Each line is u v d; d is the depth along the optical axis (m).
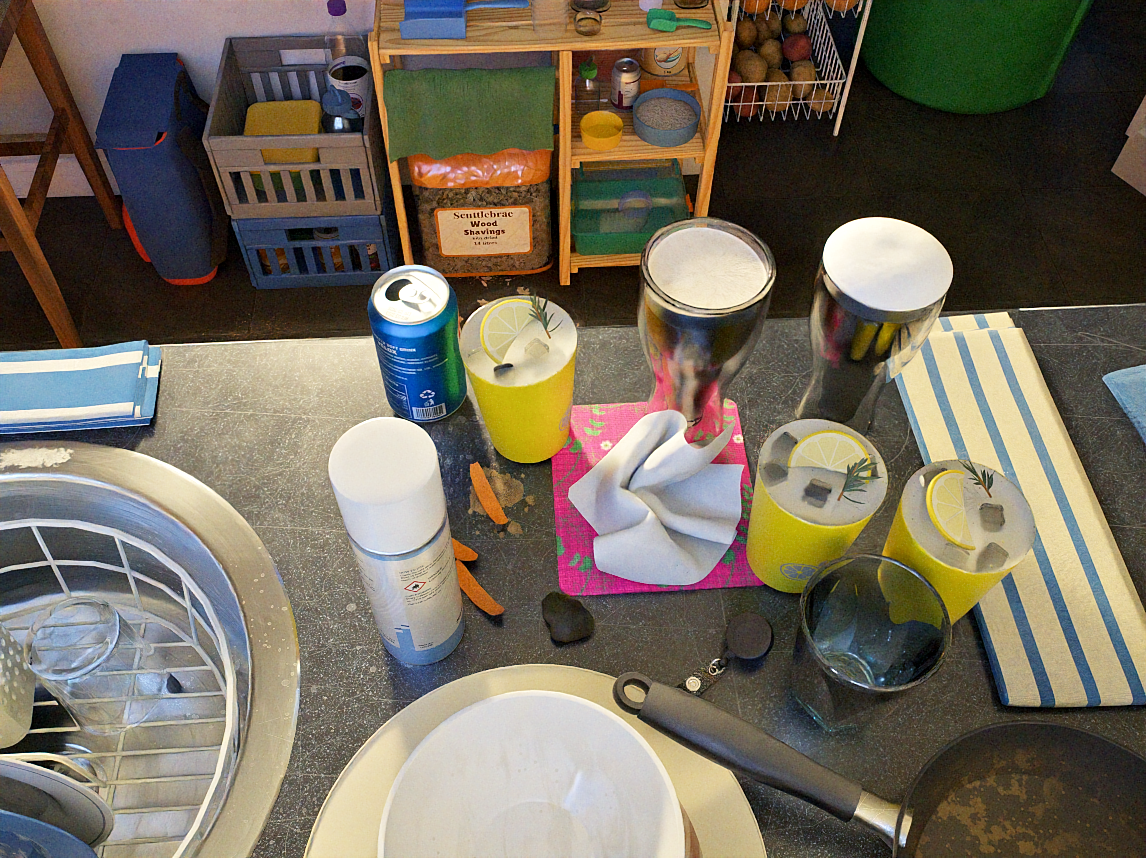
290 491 0.793
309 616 0.733
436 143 1.836
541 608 0.739
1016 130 2.471
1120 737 0.690
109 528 0.808
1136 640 0.717
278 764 0.671
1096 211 2.312
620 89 1.924
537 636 0.727
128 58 2.005
